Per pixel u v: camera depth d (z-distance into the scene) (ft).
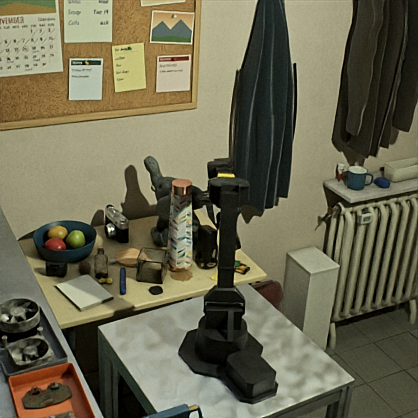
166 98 7.285
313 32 7.845
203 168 7.944
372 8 7.567
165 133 7.506
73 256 6.733
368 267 9.503
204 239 6.738
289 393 5.170
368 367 9.251
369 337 9.866
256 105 7.714
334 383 5.299
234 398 5.091
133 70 6.957
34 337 4.710
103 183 7.413
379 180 8.793
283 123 7.736
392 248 9.814
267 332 5.854
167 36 6.970
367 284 9.912
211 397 5.089
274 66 7.538
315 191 8.933
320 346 9.445
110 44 6.739
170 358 5.476
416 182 9.003
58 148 6.994
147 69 7.039
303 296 8.969
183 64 7.193
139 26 6.799
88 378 8.446
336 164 8.901
